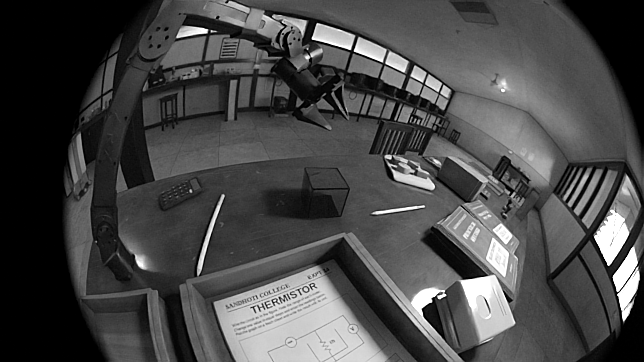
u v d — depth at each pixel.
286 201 0.394
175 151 1.512
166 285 0.162
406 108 5.737
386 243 0.384
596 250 0.827
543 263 1.983
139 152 0.547
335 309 0.239
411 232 0.435
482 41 1.823
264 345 0.168
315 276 0.272
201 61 1.773
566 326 0.920
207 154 1.656
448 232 0.411
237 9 0.111
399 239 0.405
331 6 1.887
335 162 0.602
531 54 1.177
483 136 6.053
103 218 0.066
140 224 0.196
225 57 2.054
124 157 0.442
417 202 0.555
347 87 3.537
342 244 0.299
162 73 1.220
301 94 0.332
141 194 0.239
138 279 0.132
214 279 0.173
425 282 0.329
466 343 0.198
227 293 0.203
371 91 3.900
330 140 2.816
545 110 2.533
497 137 5.573
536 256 2.073
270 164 0.489
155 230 0.211
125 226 0.166
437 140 6.115
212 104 2.521
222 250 0.255
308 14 2.172
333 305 0.243
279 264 0.237
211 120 2.450
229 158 1.715
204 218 0.284
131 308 0.084
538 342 0.820
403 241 0.403
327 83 0.322
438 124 6.888
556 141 3.343
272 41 0.209
